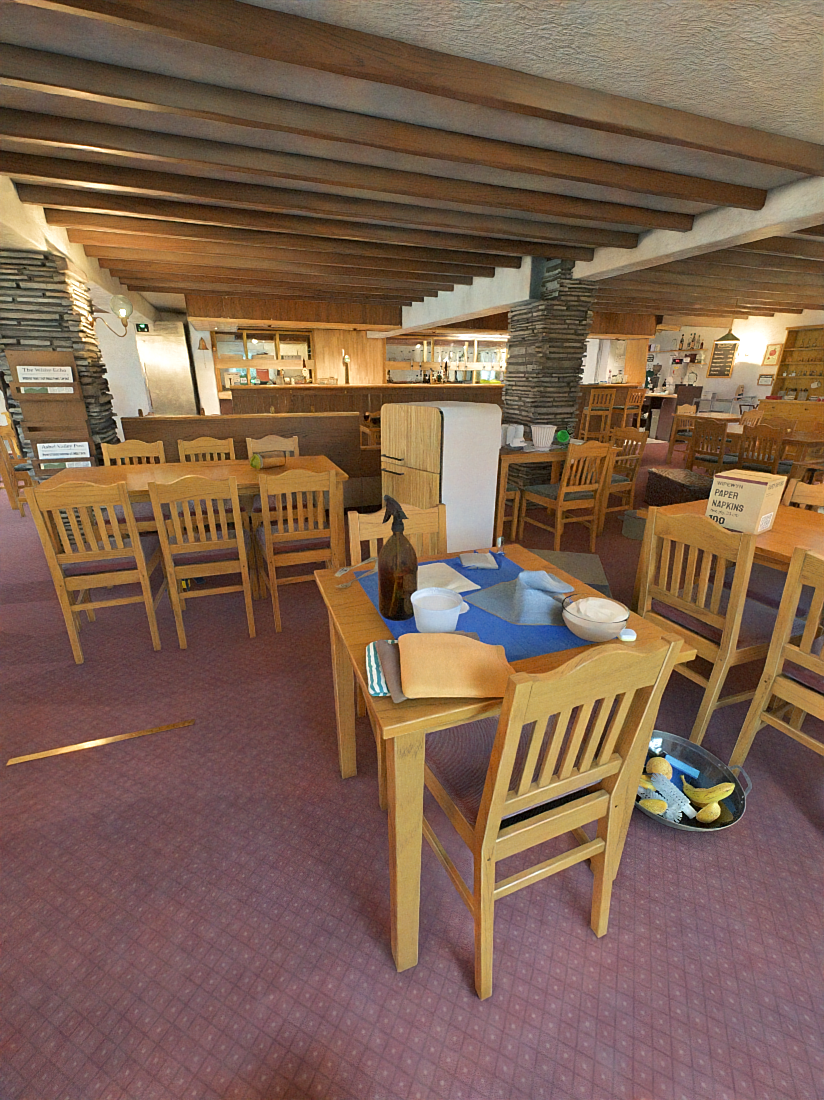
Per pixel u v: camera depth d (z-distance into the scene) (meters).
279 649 2.322
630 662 0.814
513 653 0.976
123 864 1.309
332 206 2.609
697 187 2.363
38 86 1.491
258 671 2.151
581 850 1.054
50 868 1.298
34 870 1.293
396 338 8.847
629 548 3.694
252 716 1.870
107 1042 0.965
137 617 2.617
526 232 3.016
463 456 2.835
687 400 9.247
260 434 3.982
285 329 7.910
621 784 1.020
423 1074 0.923
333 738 1.760
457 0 1.239
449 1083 0.911
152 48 1.437
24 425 3.019
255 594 2.807
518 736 0.782
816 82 1.585
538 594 1.096
